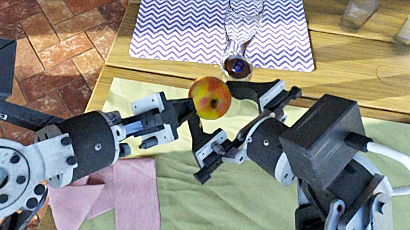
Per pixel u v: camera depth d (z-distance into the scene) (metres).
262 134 0.333
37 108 1.483
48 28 1.766
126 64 0.738
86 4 1.888
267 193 0.586
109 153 0.280
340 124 0.245
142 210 0.556
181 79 0.722
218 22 0.826
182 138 0.639
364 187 0.270
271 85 0.392
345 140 0.249
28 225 1.202
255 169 0.610
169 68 0.738
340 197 0.264
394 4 0.908
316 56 0.782
